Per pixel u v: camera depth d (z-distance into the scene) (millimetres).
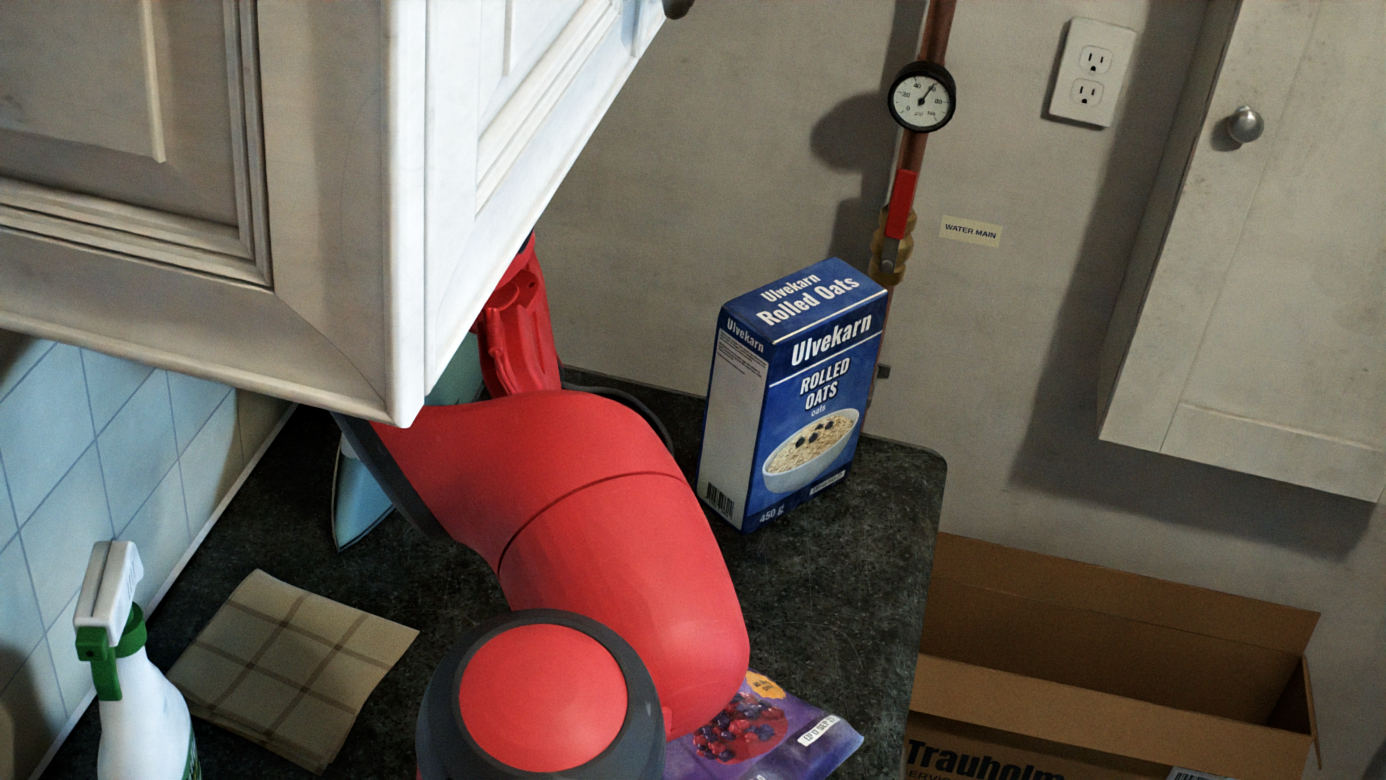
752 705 1113
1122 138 1626
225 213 570
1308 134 1404
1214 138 1422
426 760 601
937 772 1987
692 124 1736
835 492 1377
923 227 1747
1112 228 1692
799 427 1279
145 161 557
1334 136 1399
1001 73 1615
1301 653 1929
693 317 1895
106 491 1054
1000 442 1901
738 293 1859
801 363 1227
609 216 1835
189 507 1201
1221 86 1390
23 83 542
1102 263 1721
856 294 1259
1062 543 1974
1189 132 1475
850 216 1761
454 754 586
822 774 1092
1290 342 1540
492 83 629
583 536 717
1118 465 1881
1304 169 1426
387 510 1282
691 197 1794
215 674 1118
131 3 511
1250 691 1986
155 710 900
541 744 582
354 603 1202
